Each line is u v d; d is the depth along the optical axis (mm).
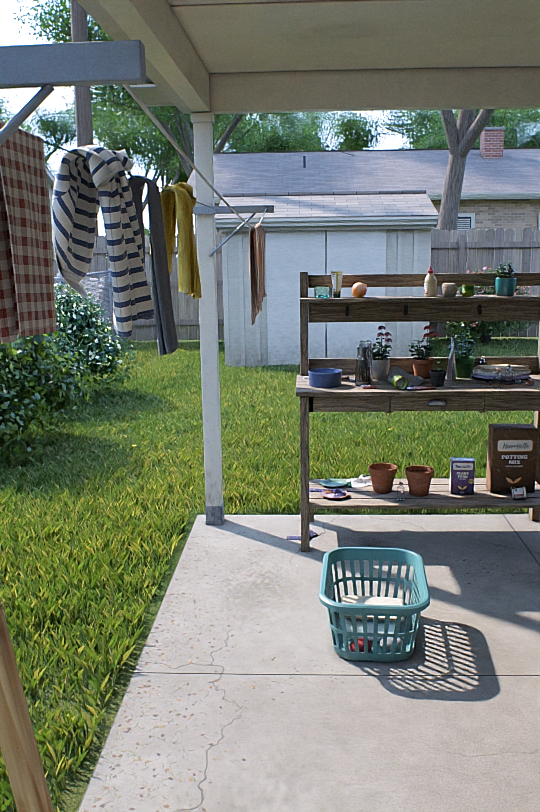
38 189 1316
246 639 3118
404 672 2854
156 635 3160
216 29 3133
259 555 3972
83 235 1734
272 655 2992
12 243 1178
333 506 3965
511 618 3249
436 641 3074
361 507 3959
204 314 4186
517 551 3959
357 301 4080
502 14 2960
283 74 3918
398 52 3554
